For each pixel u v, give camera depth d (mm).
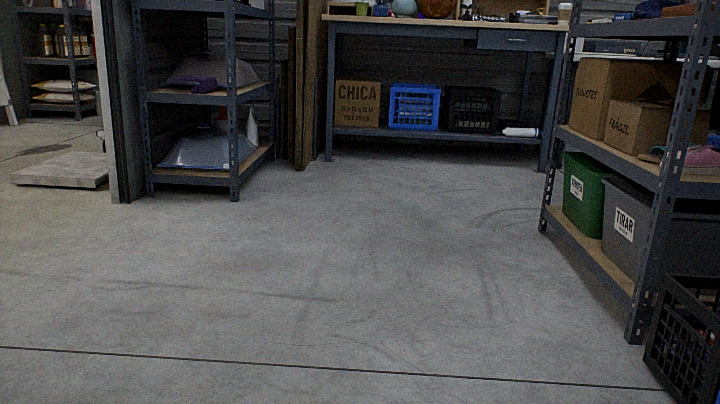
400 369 1297
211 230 2146
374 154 3697
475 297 1683
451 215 2470
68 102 4515
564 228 2002
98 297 1575
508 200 2750
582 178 1937
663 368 1265
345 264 1883
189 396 1167
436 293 1698
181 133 2992
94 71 4779
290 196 2647
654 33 1413
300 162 3111
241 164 2741
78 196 2495
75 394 1157
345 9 3612
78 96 4423
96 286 1641
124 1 2260
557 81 3218
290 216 2355
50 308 1502
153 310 1517
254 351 1343
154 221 2217
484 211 2551
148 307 1532
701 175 1382
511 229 2319
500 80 3947
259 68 4001
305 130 3063
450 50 3918
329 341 1403
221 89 2625
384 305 1606
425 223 2345
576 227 2014
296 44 2916
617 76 1760
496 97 3461
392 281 1768
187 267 1801
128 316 1479
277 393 1190
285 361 1308
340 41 3830
